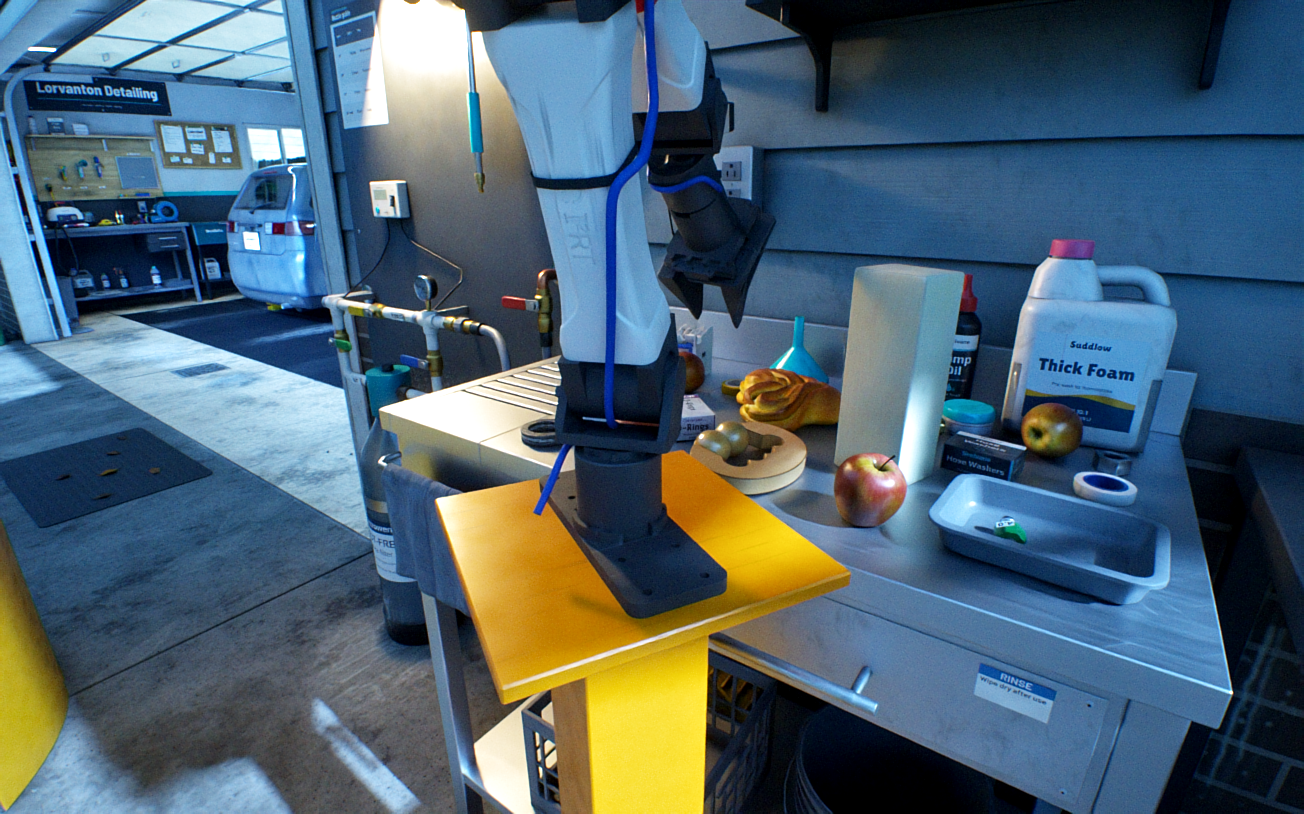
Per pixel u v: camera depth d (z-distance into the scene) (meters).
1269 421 0.705
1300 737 0.761
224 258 7.771
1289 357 0.684
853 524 0.547
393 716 1.433
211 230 7.153
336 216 1.730
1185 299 0.728
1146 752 0.413
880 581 0.480
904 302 0.567
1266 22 0.621
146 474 2.680
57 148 6.277
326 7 1.490
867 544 0.523
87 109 6.420
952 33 0.793
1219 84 0.656
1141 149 0.716
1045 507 0.543
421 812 1.207
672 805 0.512
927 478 0.643
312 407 3.537
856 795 0.968
